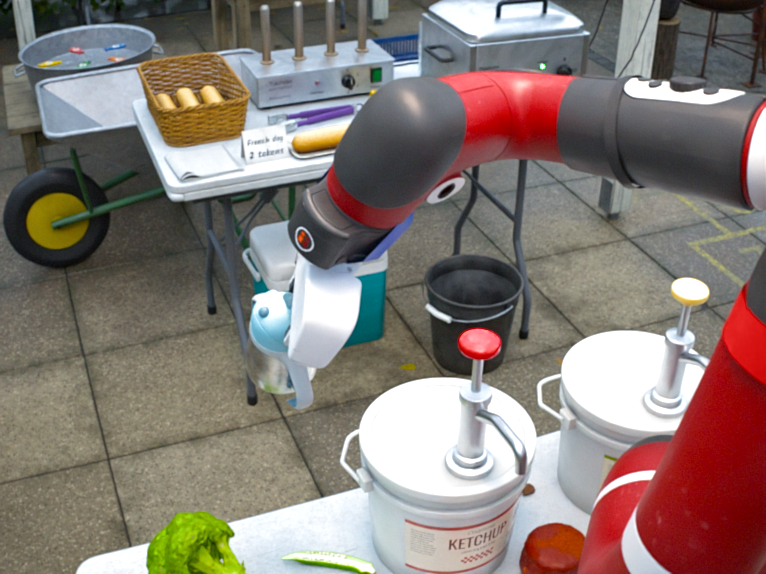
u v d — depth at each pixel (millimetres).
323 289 878
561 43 2443
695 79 750
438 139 771
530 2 2410
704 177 726
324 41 5398
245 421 2631
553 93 832
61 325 3001
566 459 1344
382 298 2883
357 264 929
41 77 3370
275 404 2696
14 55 5261
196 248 3419
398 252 3411
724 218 3683
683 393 1276
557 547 1212
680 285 1150
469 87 825
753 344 561
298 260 972
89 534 2256
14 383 2745
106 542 2237
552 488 1390
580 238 3517
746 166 697
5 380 2755
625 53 3272
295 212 852
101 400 2691
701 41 5608
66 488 2386
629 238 3530
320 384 2775
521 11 2440
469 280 2912
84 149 2897
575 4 6175
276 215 3632
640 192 3847
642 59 3260
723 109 712
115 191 3795
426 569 1206
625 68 3292
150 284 3213
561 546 1213
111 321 3025
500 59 2398
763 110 699
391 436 1200
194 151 2338
